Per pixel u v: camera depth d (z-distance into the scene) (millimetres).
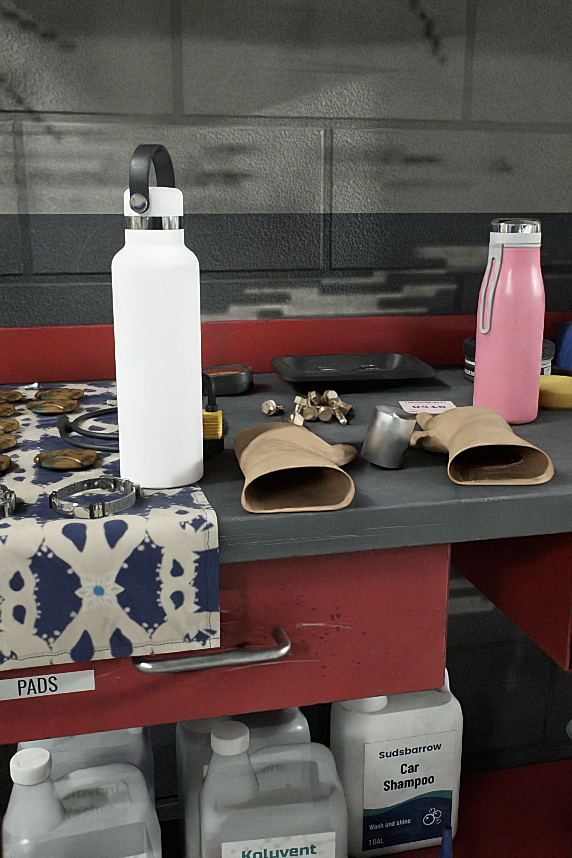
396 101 1288
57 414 1070
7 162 1189
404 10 1261
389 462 855
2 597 696
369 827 1318
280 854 1103
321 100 1264
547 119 1346
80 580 707
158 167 788
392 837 1332
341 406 1041
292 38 1235
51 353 1243
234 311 1304
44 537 697
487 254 1372
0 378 1235
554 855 1343
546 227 1385
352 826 1320
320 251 1313
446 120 1311
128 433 795
